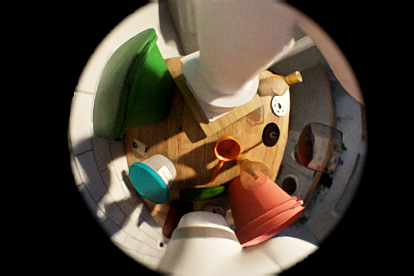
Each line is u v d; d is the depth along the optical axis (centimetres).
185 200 19.1
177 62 18.3
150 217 23.8
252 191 16.6
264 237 9.3
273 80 20.6
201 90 12.4
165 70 12.8
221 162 21.3
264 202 12.0
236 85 9.4
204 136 22.6
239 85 9.5
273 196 12.5
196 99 19.0
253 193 15.8
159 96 13.7
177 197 24.8
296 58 50.6
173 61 18.0
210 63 6.1
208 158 23.6
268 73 21.5
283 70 94.9
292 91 109.8
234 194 19.8
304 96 79.8
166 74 13.9
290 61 64.3
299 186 75.1
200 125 20.6
